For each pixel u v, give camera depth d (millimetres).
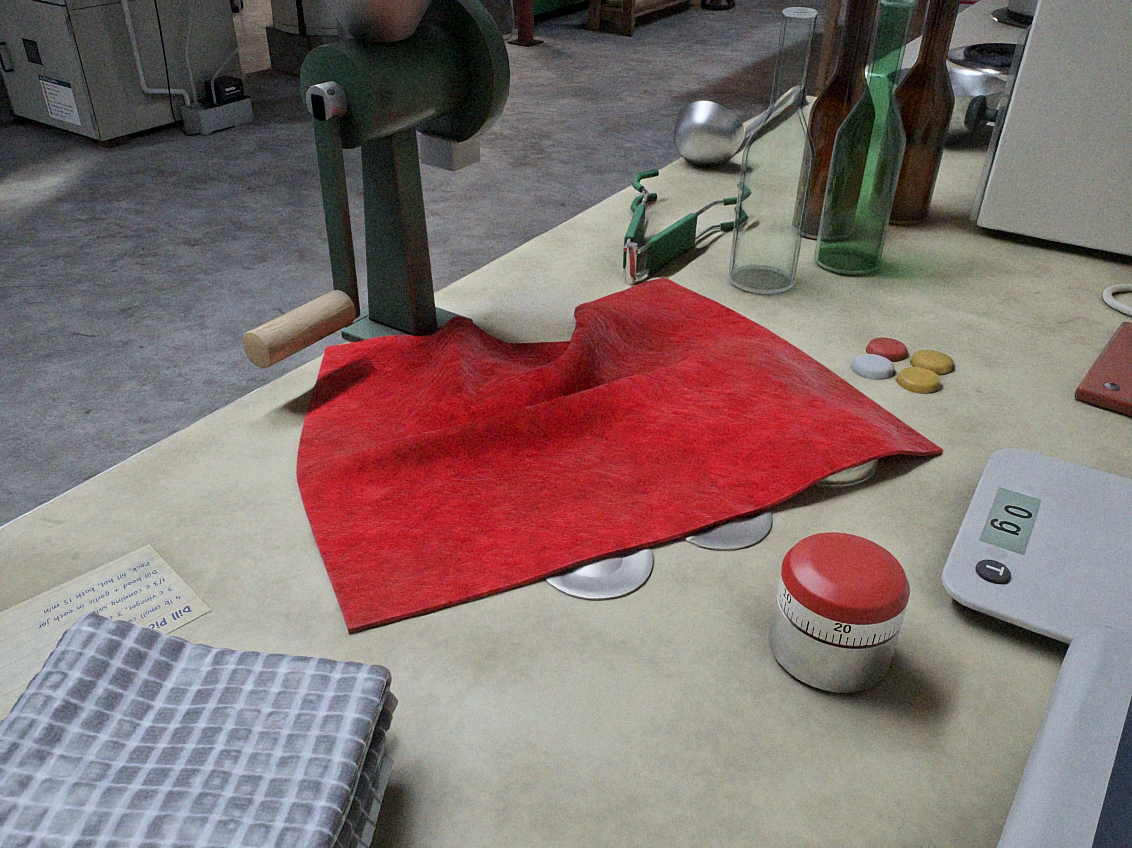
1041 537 572
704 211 968
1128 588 537
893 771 457
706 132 1117
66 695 395
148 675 417
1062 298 880
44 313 2723
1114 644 406
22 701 390
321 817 358
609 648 517
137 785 368
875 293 885
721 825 431
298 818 356
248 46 5407
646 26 6028
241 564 569
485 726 474
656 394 693
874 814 438
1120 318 848
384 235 753
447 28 717
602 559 572
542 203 3498
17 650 511
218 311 2752
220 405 2342
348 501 613
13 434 2228
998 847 343
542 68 5128
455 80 712
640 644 520
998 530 576
